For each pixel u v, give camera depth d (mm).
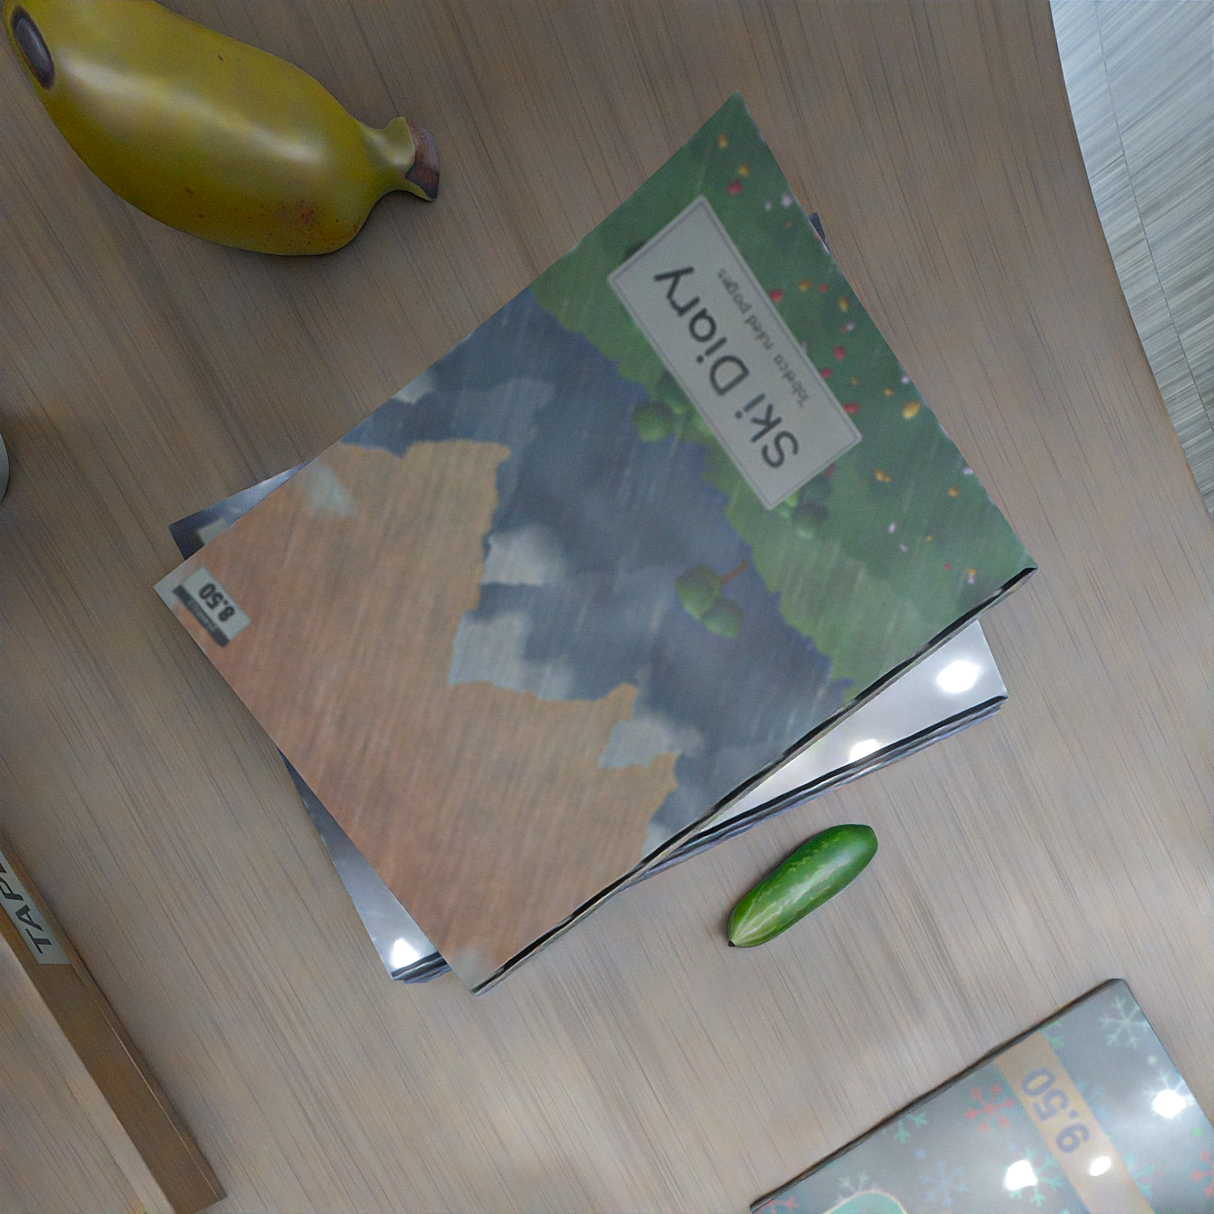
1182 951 409
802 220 335
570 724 349
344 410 383
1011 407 388
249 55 343
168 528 386
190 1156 400
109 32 323
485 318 381
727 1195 415
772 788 365
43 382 381
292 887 400
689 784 352
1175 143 1081
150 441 383
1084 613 395
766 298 337
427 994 405
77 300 379
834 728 363
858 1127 413
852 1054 410
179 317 380
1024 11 377
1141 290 1092
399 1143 410
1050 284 384
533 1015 406
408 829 352
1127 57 1074
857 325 338
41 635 389
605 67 375
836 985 407
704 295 337
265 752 395
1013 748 400
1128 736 400
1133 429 389
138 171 333
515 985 405
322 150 351
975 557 346
